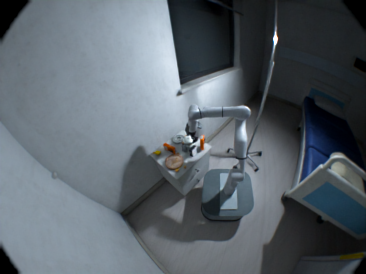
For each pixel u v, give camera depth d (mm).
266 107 2392
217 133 1909
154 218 1110
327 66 1135
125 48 495
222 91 1463
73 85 397
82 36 302
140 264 556
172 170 888
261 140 1703
